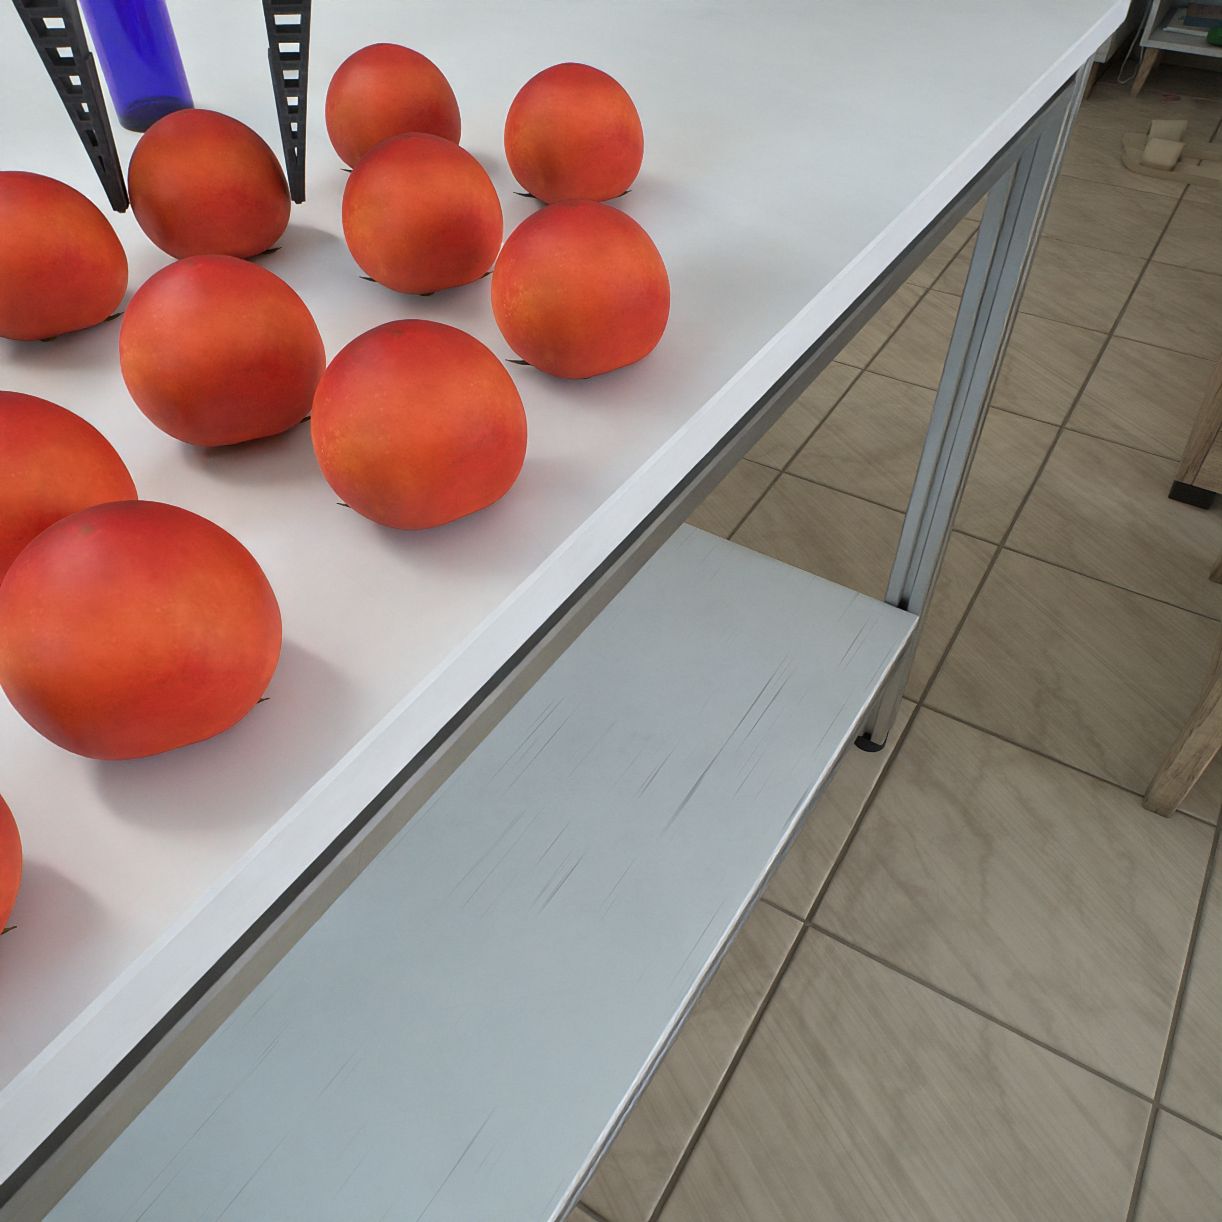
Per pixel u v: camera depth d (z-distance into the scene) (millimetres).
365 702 240
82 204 341
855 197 435
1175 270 1999
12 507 231
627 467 303
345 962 762
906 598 1020
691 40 588
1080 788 1143
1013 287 768
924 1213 846
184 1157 668
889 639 990
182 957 205
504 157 469
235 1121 683
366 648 252
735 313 366
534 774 881
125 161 470
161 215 368
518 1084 699
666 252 400
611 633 999
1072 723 1208
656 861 820
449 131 433
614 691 947
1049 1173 867
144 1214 645
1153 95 2681
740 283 382
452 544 279
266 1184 656
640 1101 911
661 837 836
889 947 1012
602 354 315
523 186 419
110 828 216
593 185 409
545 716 926
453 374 255
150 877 208
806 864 1078
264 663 222
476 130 493
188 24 619
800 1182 863
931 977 989
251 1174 660
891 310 1900
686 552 1082
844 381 1732
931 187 444
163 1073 231
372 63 416
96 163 364
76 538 203
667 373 339
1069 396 1694
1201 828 1105
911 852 1087
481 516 287
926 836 1101
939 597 1360
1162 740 1189
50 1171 211
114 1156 669
